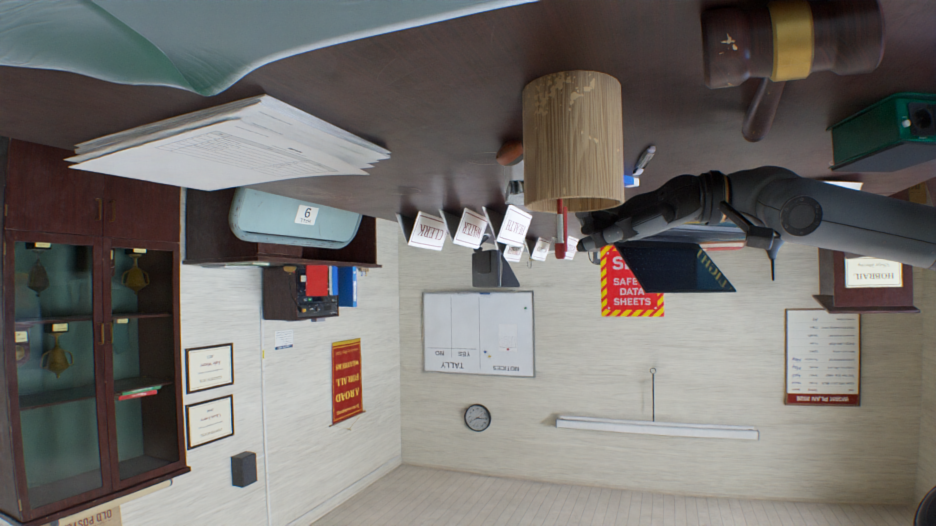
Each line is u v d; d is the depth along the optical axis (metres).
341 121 0.500
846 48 0.256
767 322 4.515
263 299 3.851
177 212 2.706
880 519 3.851
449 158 0.654
